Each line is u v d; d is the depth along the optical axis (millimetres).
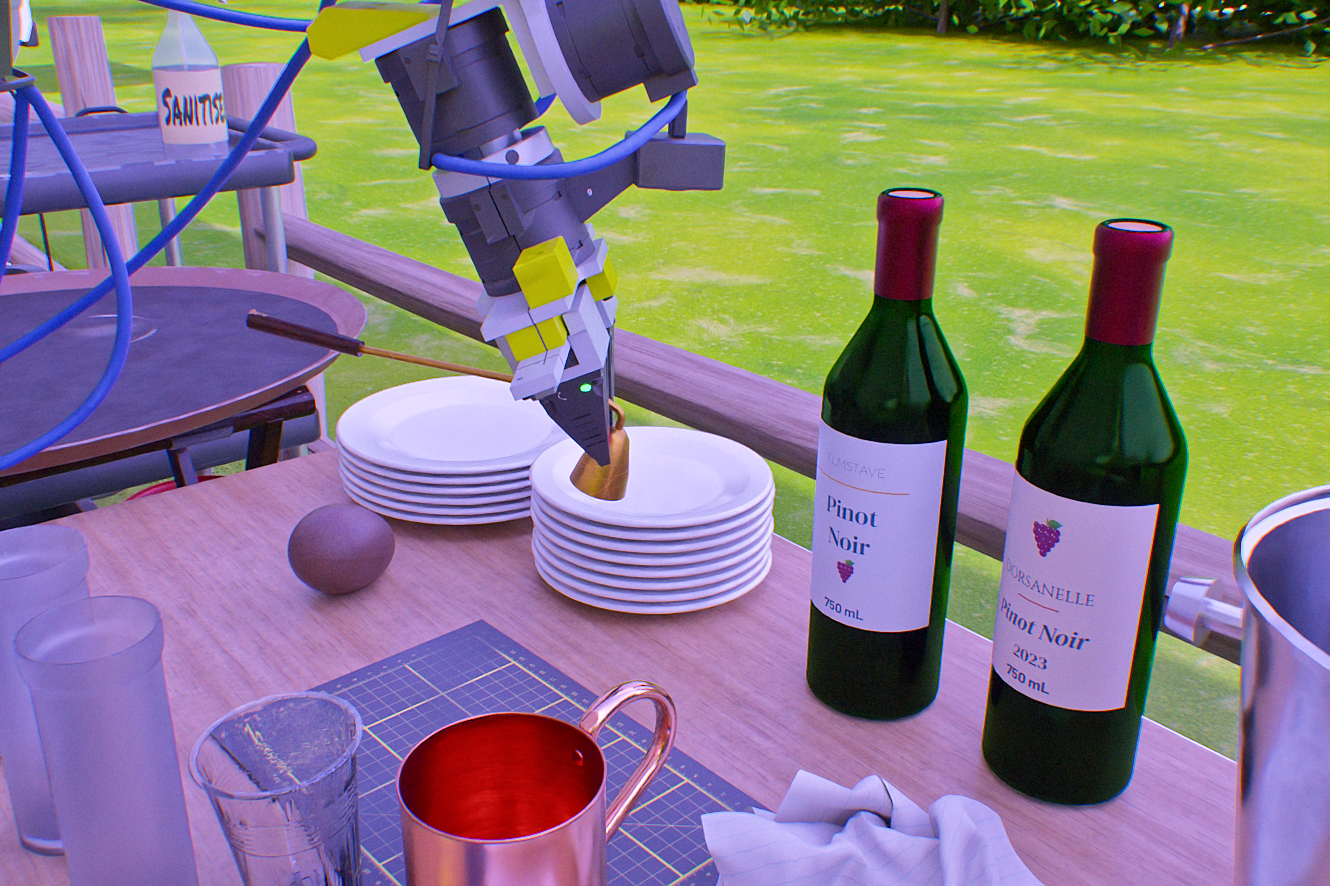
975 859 528
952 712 698
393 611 799
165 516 929
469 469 870
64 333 1204
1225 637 821
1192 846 595
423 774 512
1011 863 552
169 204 1891
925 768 650
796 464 1145
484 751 531
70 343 1175
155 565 856
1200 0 15861
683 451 872
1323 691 367
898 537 642
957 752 663
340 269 1778
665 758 556
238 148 652
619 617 794
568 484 814
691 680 726
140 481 1547
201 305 1299
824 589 676
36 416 995
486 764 533
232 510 939
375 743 664
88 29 2602
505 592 823
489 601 812
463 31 534
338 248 1798
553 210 570
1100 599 574
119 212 2747
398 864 577
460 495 887
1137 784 639
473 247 578
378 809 613
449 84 532
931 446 626
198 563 859
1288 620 478
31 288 1348
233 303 1307
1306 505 473
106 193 1423
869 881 519
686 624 786
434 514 894
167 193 1466
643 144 571
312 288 1326
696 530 758
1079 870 579
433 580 838
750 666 741
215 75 1533
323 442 2075
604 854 496
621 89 554
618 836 596
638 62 537
